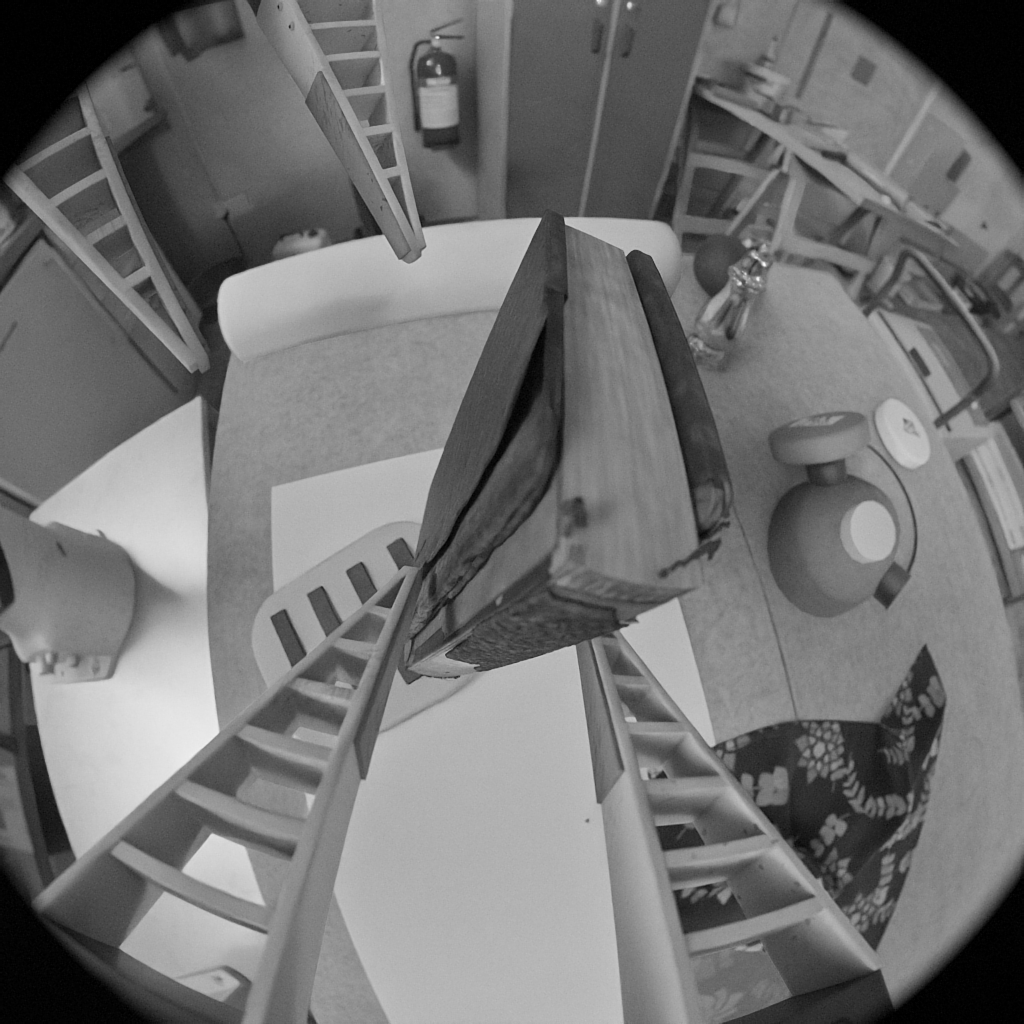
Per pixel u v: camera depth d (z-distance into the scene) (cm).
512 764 21.6
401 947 16.6
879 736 21.5
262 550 25.5
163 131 67.2
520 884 18.8
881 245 159.6
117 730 26.8
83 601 25.3
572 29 55.4
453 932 17.3
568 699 23.1
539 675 23.6
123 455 37.6
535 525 5.5
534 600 5.3
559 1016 14.7
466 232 28.5
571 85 72.5
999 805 17.4
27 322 37.8
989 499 108.1
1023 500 93.8
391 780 20.9
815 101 91.6
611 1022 14.3
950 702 22.4
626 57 63.6
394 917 17.5
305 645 22.3
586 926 17.7
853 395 33.5
